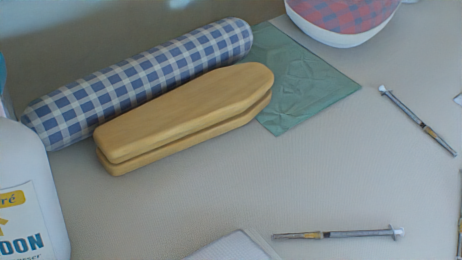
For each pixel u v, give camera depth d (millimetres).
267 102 656
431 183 589
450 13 872
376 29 749
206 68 657
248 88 620
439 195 577
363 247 520
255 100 638
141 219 526
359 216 548
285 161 598
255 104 640
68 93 561
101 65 835
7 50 710
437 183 590
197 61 643
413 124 660
